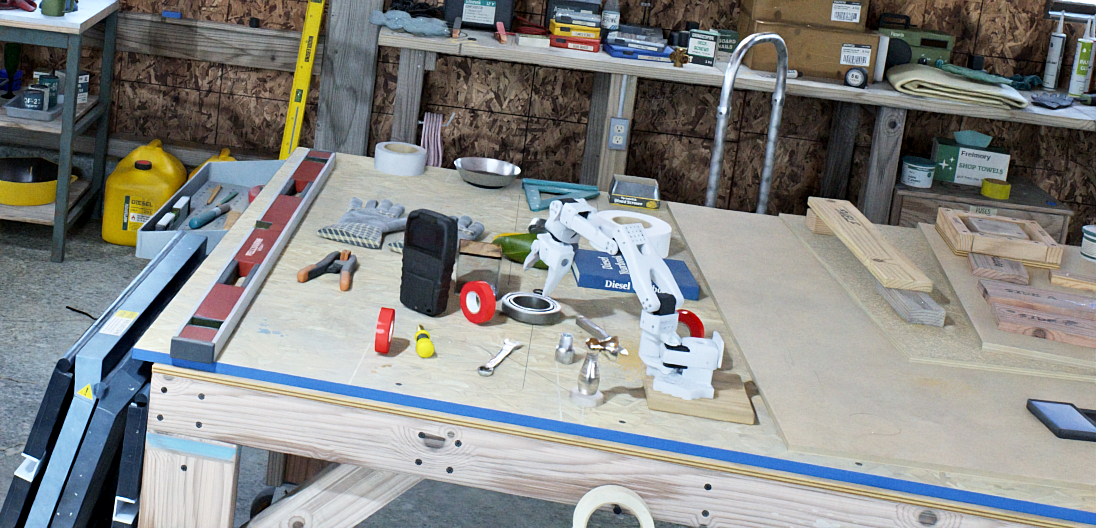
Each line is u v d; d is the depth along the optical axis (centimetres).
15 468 378.5
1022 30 557.4
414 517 375.3
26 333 464.7
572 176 581.4
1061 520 201.9
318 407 217.1
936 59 542.3
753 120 571.7
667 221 319.5
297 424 218.1
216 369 220.3
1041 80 543.5
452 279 267.6
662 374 224.2
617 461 210.5
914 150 567.6
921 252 308.4
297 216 287.1
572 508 388.9
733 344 250.1
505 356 233.1
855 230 299.6
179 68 589.9
